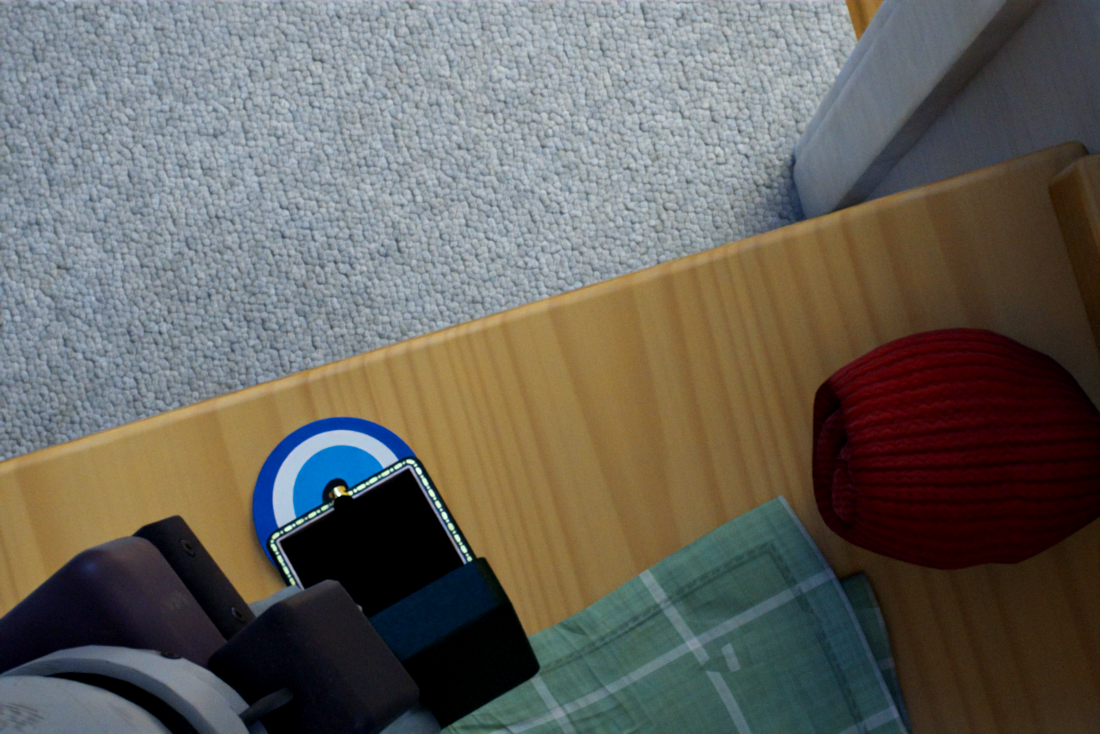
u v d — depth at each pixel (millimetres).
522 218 1742
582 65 1748
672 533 931
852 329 935
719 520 931
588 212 1742
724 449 932
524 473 932
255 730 561
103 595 574
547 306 936
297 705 575
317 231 1741
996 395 875
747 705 912
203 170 1743
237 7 1749
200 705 542
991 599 929
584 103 1746
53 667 547
